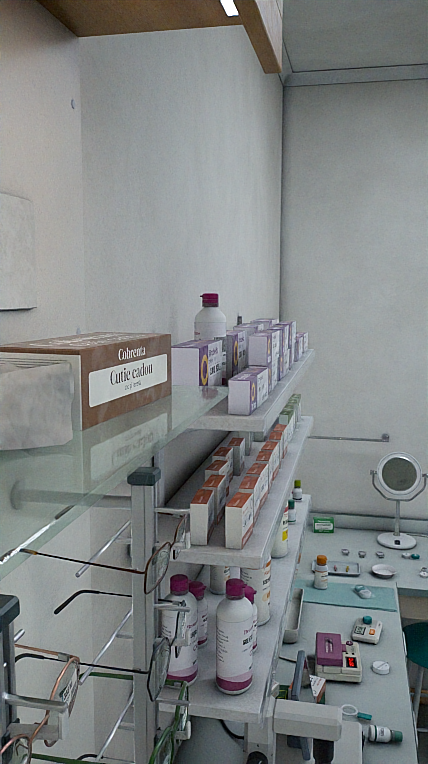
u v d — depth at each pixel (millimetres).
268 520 1105
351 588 1975
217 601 1337
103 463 896
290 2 2002
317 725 1064
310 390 2839
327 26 2186
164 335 642
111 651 949
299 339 1690
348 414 2818
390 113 2633
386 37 2281
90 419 508
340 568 2451
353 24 2169
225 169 1627
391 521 2824
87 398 502
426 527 2797
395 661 1596
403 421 2775
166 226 1151
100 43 841
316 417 2848
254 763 1072
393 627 1755
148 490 594
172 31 1150
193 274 1347
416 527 2806
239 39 1753
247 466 1436
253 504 1067
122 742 1008
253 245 2087
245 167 1902
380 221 2693
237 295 1841
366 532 2820
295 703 1104
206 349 1024
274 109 2471
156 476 595
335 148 2693
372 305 2741
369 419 2803
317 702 1418
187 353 987
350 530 2842
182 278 1265
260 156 2172
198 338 1176
